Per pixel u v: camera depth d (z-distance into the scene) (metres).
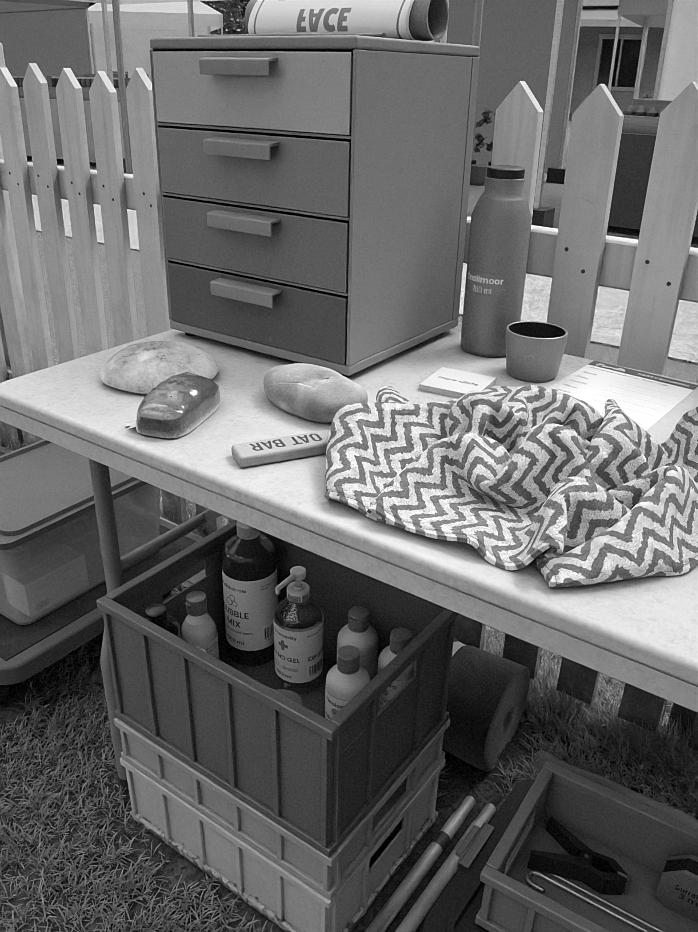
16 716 1.466
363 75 0.876
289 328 1.051
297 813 0.984
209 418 0.917
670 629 0.585
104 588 1.513
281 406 0.933
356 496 0.726
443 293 1.169
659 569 0.635
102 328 1.924
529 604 0.616
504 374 1.073
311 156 0.936
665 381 1.064
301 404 0.900
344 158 0.911
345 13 1.015
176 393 0.879
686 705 0.568
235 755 1.021
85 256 1.855
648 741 1.403
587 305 1.200
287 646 1.173
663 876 0.920
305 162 0.944
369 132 0.916
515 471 0.703
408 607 1.138
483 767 1.335
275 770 0.967
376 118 0.919
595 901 0.941
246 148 0.964
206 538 1.223
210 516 1.282
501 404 0.777
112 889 1.156
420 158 1.019
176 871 1.190
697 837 0.924
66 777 1.328
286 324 1.051
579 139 1.121
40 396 0.966
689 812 1.279
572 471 0.701
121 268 1.795
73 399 0.960
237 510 0.785
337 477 0.739
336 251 0.963
